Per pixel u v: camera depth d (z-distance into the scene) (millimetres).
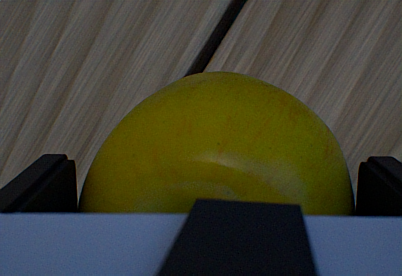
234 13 214
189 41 192
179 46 193
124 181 98
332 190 98
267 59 188
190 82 115
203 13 191
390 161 110
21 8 201
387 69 182
